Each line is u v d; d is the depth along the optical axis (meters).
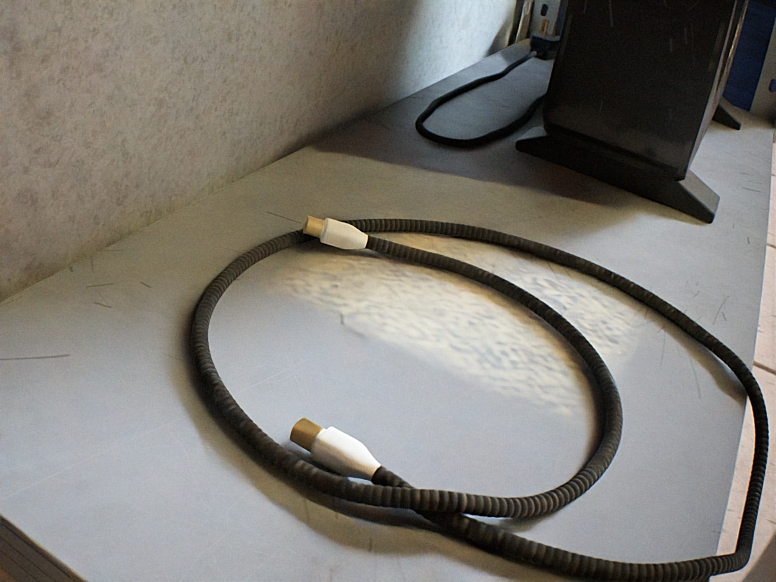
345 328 0.374
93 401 0.316
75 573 0.245
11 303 0.369
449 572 0.255
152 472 0.286
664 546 0.266
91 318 0.364
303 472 0.282
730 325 0.404
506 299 0.408
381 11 0.614
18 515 0.262
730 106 0.751
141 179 0.446
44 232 0.397
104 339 0.351
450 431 0.317
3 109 0.345
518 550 0.258
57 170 0.388
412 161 0.556
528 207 0.509
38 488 0.274
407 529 0.271
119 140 0.418
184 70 0.440
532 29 0.934
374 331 0.374
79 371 0.331
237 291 0.394
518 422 0.324
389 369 0.350
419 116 0.623
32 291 0.379
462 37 0.788
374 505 0.271
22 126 0.358
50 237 0.402
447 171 0.547
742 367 0.355
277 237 0.428
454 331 0.379
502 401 0.336
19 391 0.317
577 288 0.424
